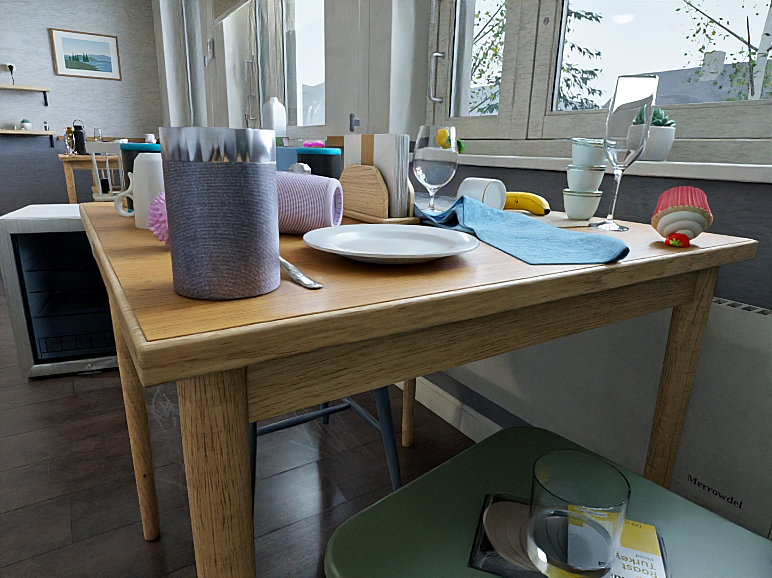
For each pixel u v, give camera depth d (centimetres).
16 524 113.4
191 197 34.2
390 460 122.6
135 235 60.9
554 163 111.6
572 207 82.7
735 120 97.0
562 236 61.1
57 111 458.7
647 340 91.6
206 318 32.5
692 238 63.3
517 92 140.5
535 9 131.9
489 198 84.1
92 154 352.3
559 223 79.2
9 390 173.9
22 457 137.4
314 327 33.8
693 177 87.6
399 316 37.7
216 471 35.5
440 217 78.0
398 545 51.3
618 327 96.2
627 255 56.6
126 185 75.8
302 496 125.1
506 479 62.1
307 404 39.8
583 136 125.2
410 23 164.5
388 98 167.6
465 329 47.6
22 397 169.5
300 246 56.8
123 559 104.7
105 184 386.4
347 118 192.3
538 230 65.7
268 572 102.5
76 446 143.0
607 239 55.7
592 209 82.2
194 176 33.7
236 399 35.2
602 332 99.3
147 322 31.5
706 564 49.9
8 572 100.8
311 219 60.7
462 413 153.8
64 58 451.3
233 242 35.3
